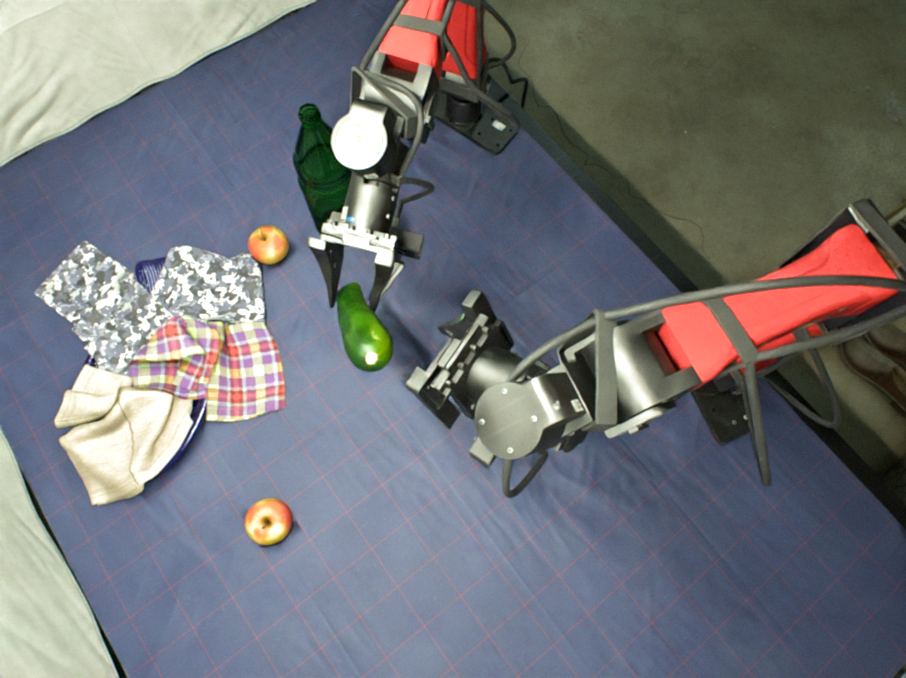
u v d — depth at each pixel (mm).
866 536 827
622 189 1883
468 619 779
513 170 1026
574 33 2109
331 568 797
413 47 633
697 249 1814
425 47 631
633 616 785
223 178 1007
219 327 870
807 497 844
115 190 994
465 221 988
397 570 798
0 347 893
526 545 813
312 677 751
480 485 840
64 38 910
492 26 2111
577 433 467
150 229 969
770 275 466
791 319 452
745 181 1906
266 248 904
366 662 758
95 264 943
